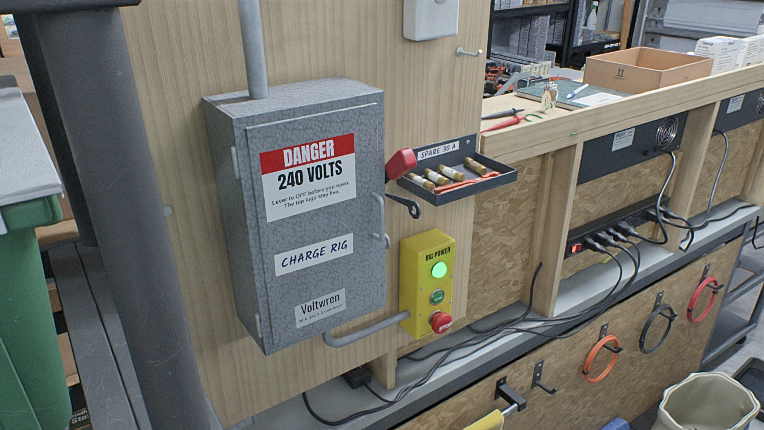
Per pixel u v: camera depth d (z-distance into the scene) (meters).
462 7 0.798
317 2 0.670
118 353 0.524
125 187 0.316
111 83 0.292
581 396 1.570
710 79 1.275
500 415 1.194
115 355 0.524
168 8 0.580
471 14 0.812
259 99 0.622
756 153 1.742
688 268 1.654
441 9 0.735
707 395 1.990
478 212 1.088
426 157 0.869
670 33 4.258
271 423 1.013
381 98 0.655
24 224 0.324
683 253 1.574
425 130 0.849
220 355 0.793
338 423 1.004
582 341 1.438
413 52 0.780
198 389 0.411
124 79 0.299
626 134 1.247
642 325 1.623
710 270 1.764
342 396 1.071
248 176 0.595
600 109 1.075
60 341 1.033
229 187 0.637
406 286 0.927
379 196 0.687
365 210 0.704
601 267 1.476
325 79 0.706
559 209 1.158
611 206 1.373
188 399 0.401
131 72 0.305
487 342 1.209
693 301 1.725
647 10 4.404
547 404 1.464
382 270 0.769
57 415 0.425
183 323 0.381
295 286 0.687
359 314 0.776
